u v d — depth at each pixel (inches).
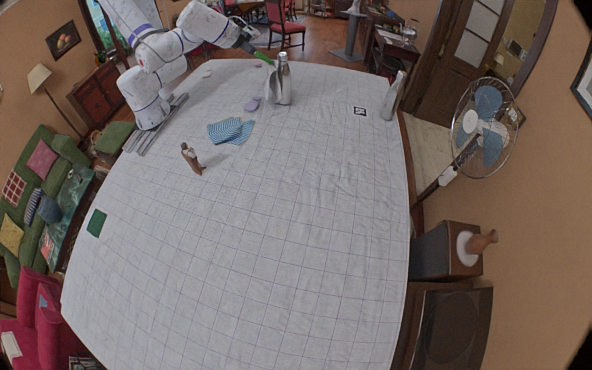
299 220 23.48
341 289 19.00
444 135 73.72
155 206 24.45
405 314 20.81
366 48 94.84
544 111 10.06
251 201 24.89
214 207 24.46
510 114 18.37
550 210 9.29
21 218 29.94
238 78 41.31
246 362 14.58
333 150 29.12
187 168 27.85
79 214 39.22
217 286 19.24
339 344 15.61
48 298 20.59
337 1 162.86
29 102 30.66
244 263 20.76
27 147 33.77
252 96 36.91
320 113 33.70
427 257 28.99
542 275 7.73
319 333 16.47
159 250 21.12
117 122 60.15
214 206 24.53
